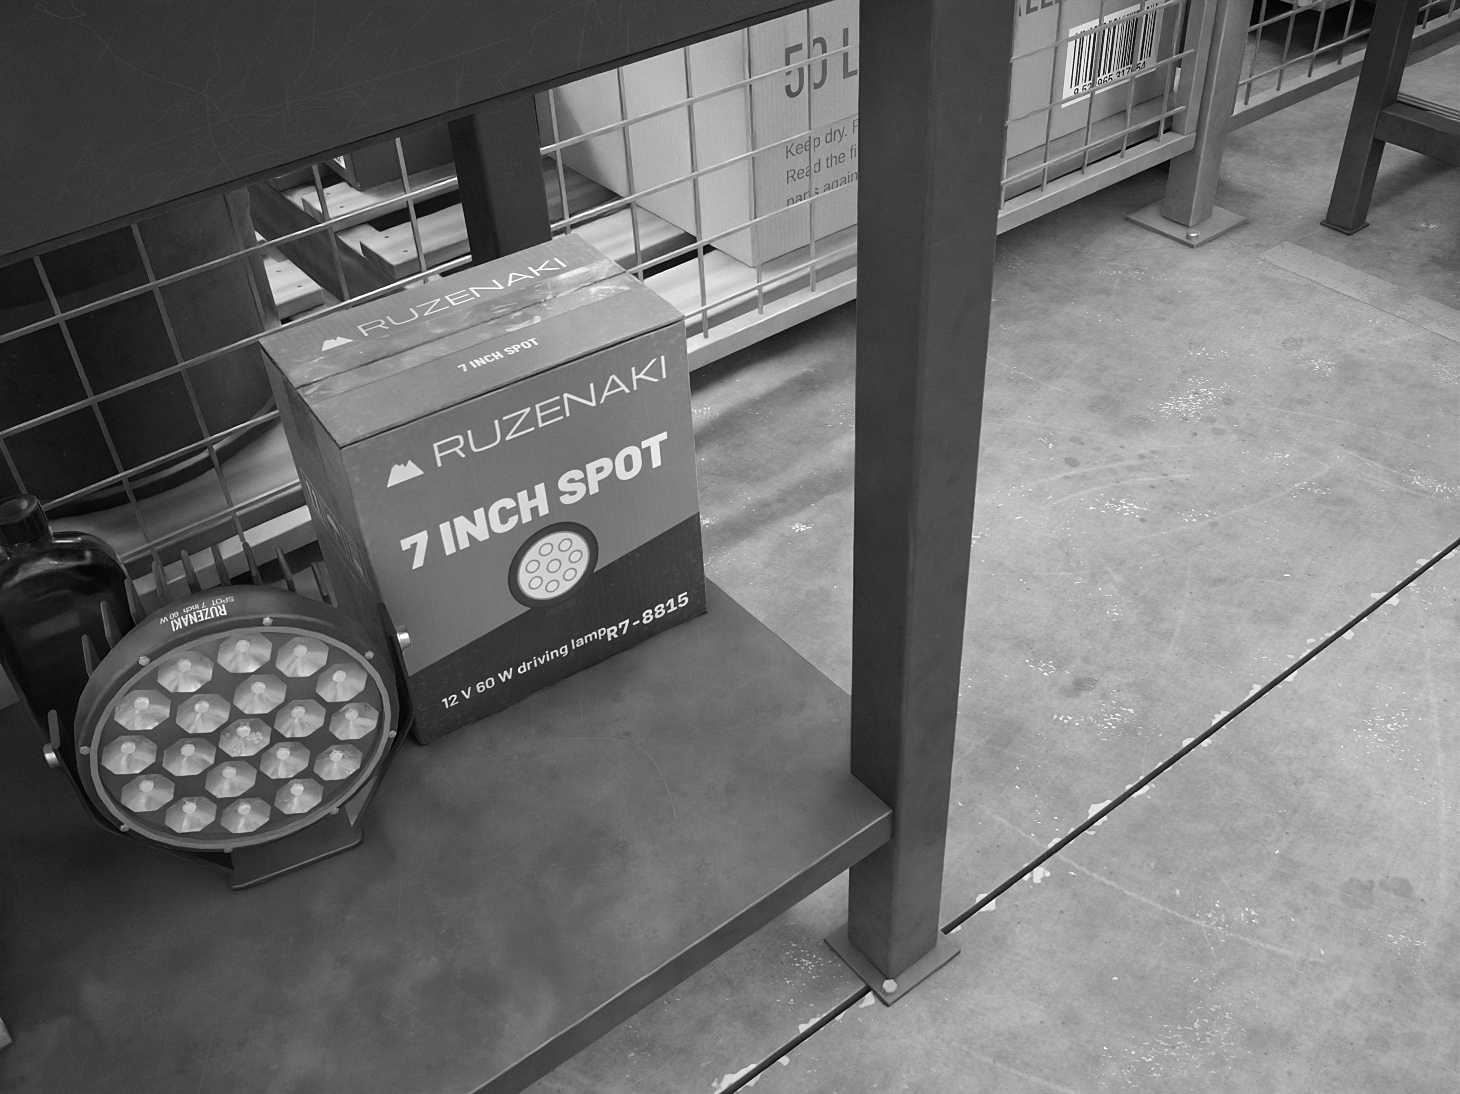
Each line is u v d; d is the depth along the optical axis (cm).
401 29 43.1
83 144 38.9
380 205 115.1
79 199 39.6
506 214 101.4
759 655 100.9
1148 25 183.3
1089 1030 97.9
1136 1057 96.1
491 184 99.4
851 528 143.5
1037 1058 96.5
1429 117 173.7
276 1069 76.9
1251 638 127.9
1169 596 132.9
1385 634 127.3
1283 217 192.5
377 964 82.0
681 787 91.6
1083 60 178.3
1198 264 183.2
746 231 156.7
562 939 82.8
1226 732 119.1
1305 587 132.9
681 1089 96.1
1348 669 124.1
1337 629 128.2
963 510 75.7
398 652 82.8
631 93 163.3
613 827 89.2
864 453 74.3
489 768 93.7
